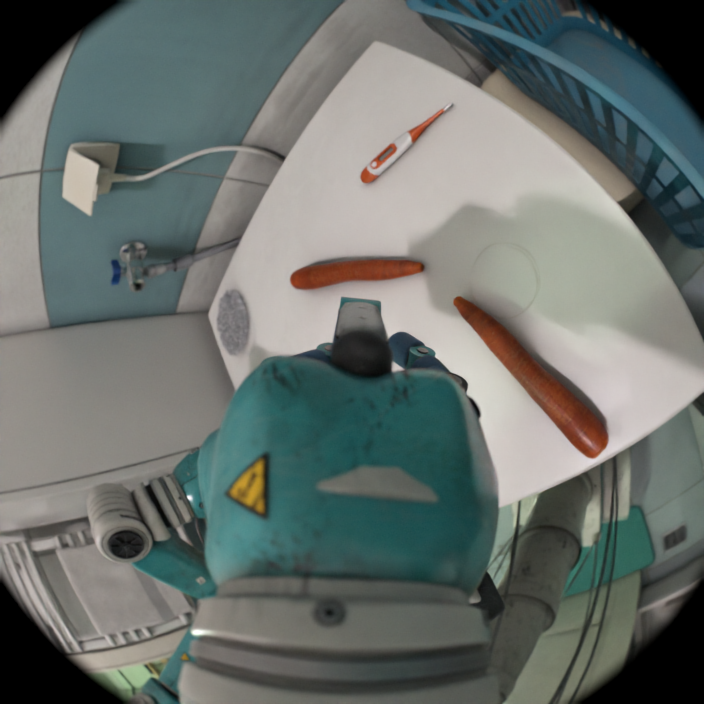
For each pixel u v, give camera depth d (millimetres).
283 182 397
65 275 352
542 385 195
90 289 415
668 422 598
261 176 446
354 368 71
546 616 295
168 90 232
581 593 748
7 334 316
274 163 435
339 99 308
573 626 591
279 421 55
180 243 473
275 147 407
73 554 400
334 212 340
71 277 364
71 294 389
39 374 349
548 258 199
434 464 54
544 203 192
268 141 391
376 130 283
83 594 346
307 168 361
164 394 512
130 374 485
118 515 203
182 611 497
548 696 302
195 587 279
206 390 574
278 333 441
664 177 218
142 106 229
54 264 319
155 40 155
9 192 165
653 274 140
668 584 407
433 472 53
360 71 279
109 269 413
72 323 439
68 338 423
